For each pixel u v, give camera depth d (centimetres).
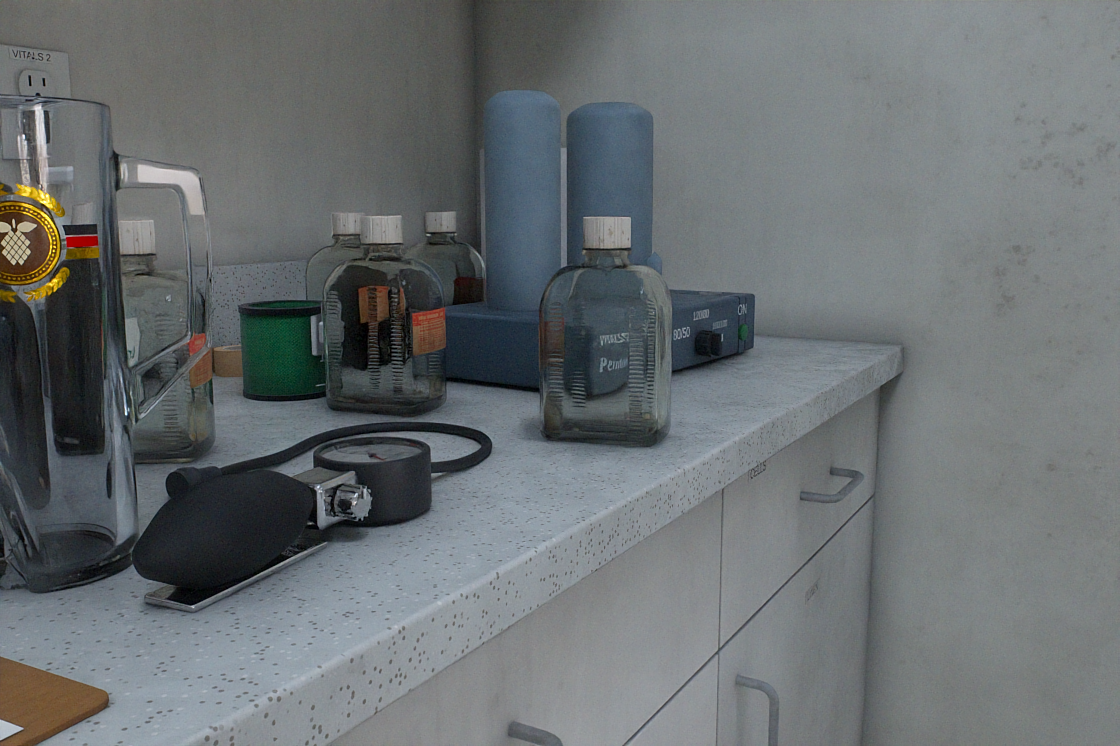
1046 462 111.1
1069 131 105.2
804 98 118.7
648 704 67.9
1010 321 110.8
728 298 105.3
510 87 138.9
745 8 120.7
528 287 93.6
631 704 65.6
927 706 121.8
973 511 115.8
